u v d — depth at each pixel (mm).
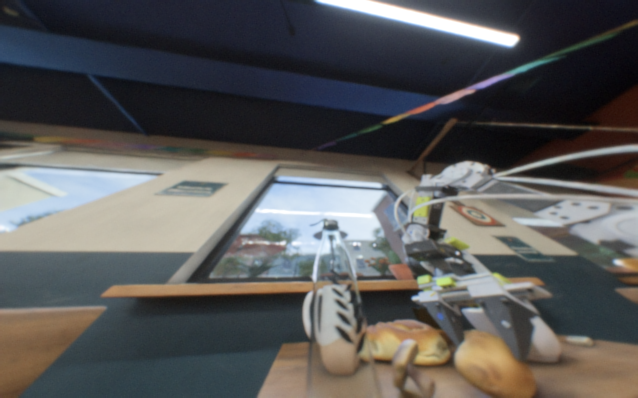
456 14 1196
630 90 1677
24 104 1635
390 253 609
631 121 1654
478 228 879
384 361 208
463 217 976
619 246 146
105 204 695
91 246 505
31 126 1692
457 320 201
